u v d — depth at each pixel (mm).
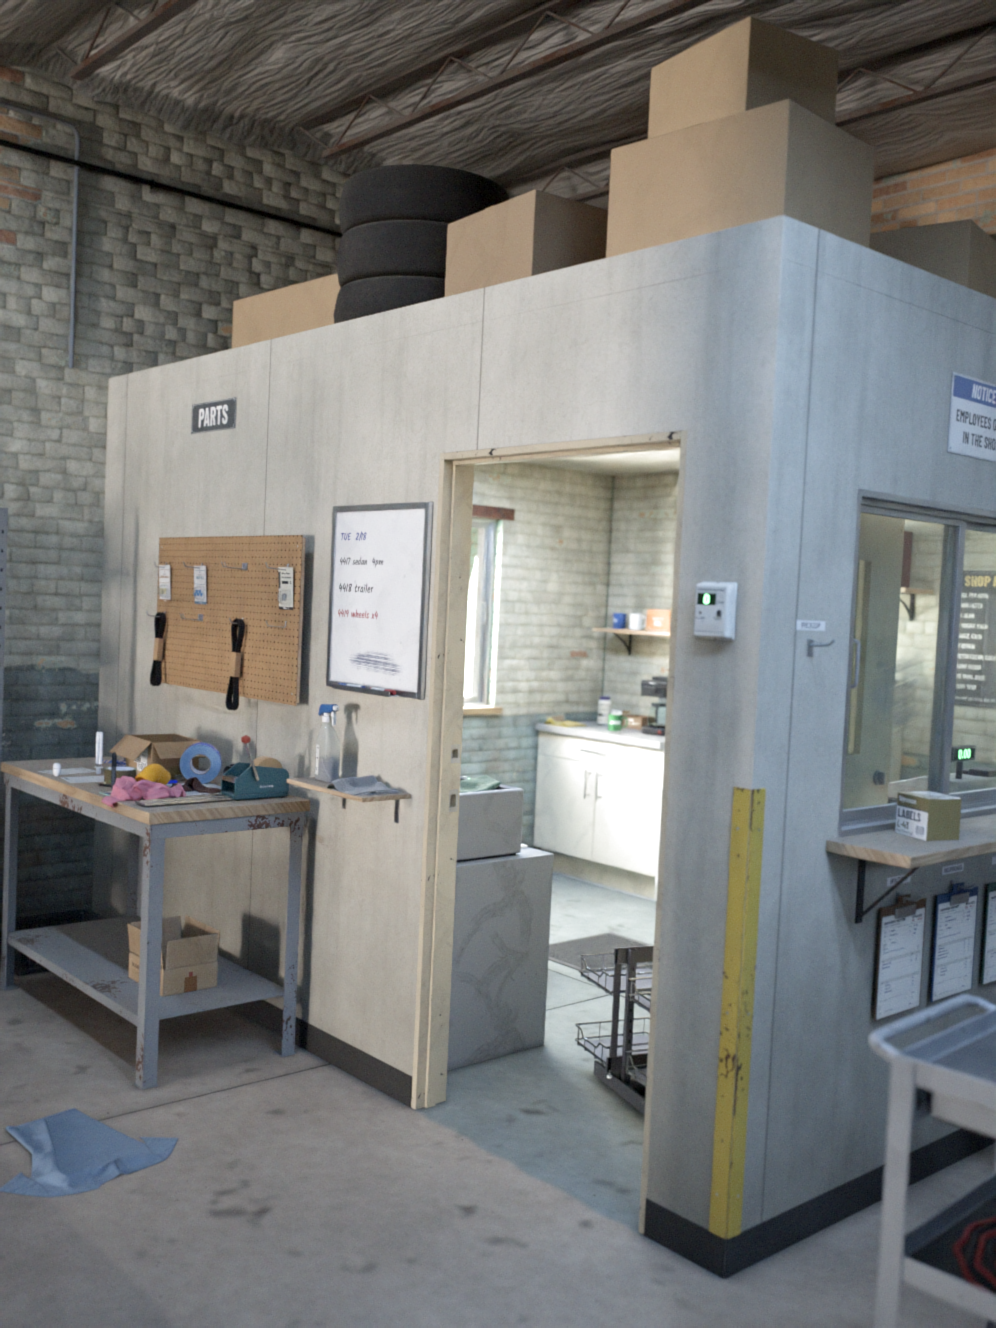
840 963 3304
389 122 5997
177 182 5879
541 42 5096
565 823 7440
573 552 7738
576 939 6084
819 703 3162
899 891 3472
